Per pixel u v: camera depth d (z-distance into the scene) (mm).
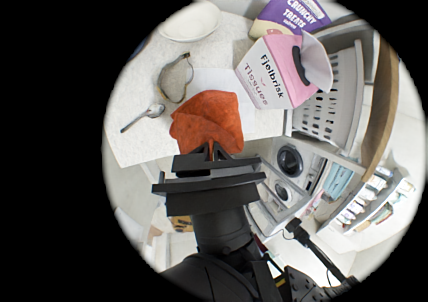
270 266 688
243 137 205
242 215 64
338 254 626
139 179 271
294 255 835
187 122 111
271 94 129
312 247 268
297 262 710
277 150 1265
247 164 80
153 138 97
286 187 1183
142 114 67
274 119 257
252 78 125
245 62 101
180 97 108
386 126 71
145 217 197
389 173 347
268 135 268
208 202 50
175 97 102
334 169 665
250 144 1157
